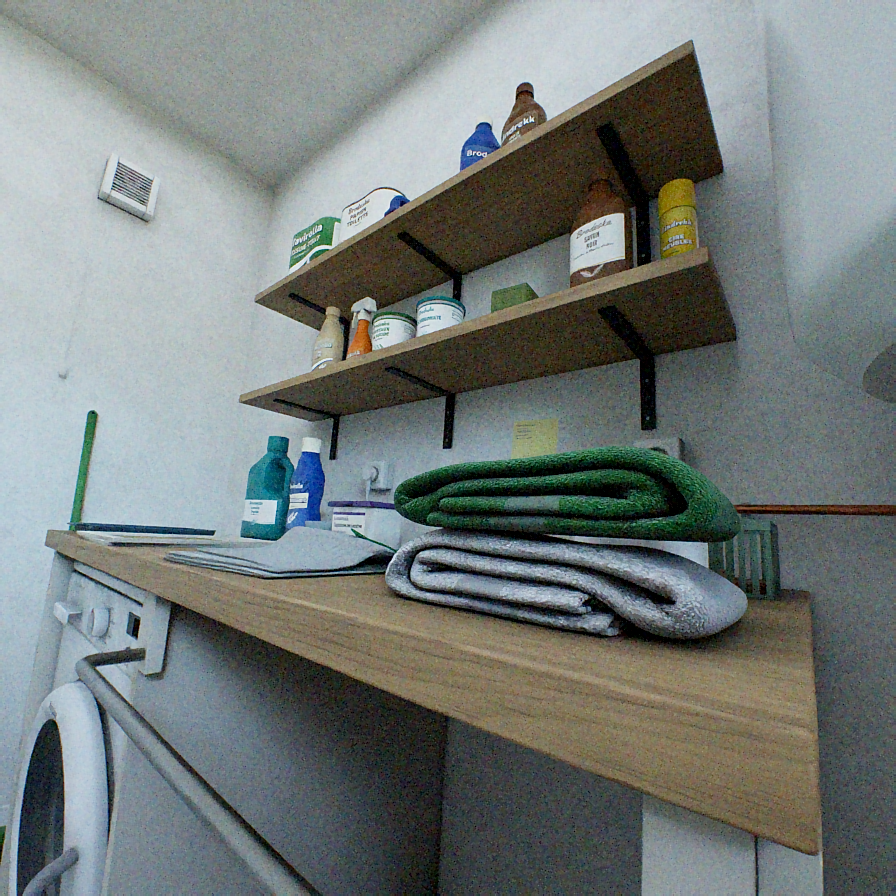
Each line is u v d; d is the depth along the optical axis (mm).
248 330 1909
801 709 141
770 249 696
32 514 1326
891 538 551
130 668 610
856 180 288
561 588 260
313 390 1114
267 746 624
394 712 814
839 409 607
